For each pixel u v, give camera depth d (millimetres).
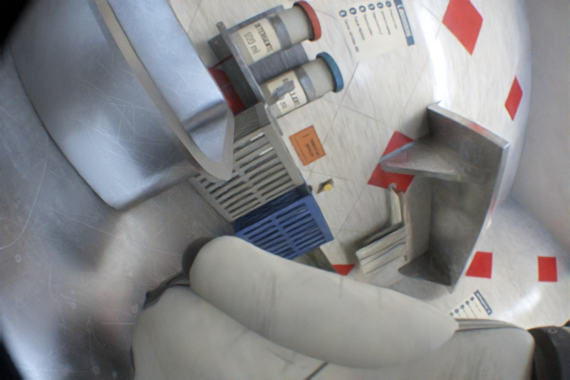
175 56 170
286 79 370
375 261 850
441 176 524
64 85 50
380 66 476
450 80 538
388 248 824
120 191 107
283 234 346
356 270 1004
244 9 325
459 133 484
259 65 408
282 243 354
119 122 80
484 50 483
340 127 555
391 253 849
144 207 157
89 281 72
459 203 634
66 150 74
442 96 569
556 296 544
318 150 575
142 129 88
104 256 93
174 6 267
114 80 65
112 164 94
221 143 154
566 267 588
